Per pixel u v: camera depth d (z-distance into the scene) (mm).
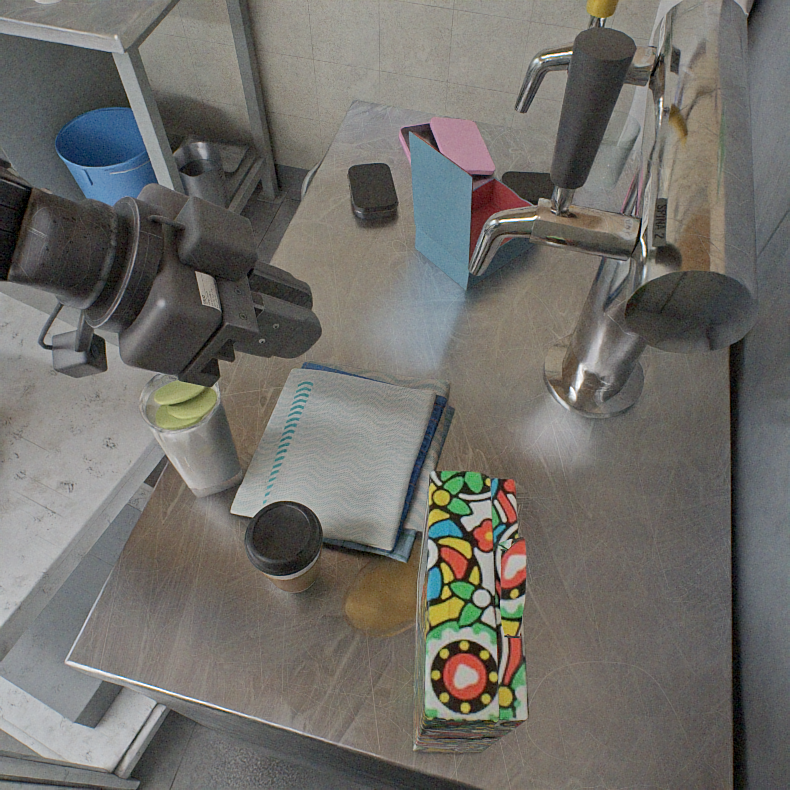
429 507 442
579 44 358
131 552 650
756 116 978
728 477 707
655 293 417
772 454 669
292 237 890
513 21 1683
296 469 681
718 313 417
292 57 1927
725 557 658
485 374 774
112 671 591
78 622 1287
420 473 688
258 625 615
